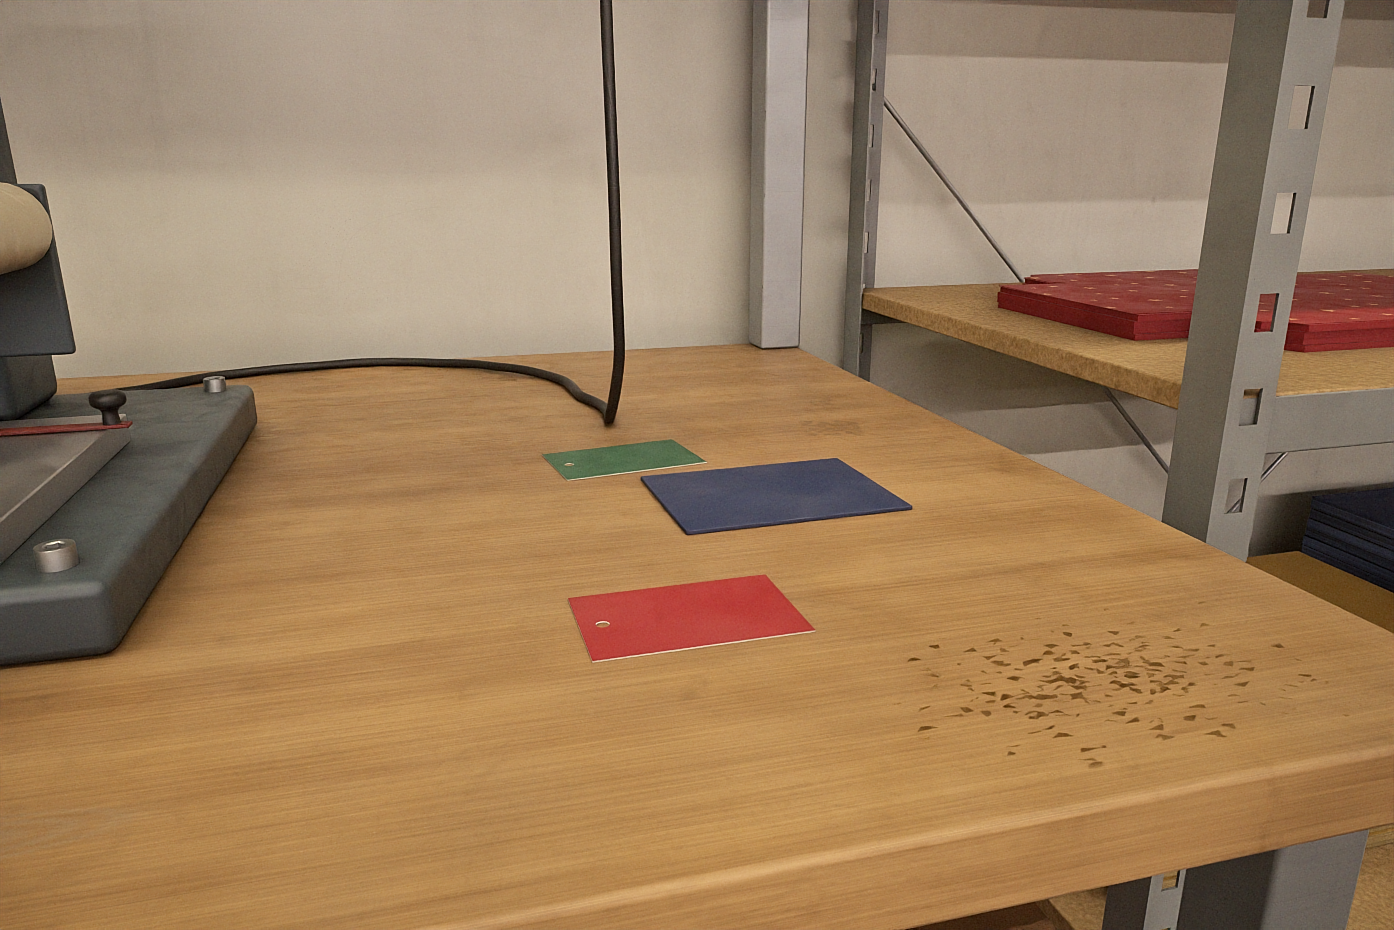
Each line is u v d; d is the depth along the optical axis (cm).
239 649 35.7
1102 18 99.9
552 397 74.2
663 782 27.9
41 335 45.3
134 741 30.0
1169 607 38.8
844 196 98.1
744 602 39.2
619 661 34.7
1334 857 34.8
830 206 98.0
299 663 34.6
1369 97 110.9
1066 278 89.0
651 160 92.2
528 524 48.0
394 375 82.2
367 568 42.8
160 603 39.4
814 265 99.3
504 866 24.6
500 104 87.3
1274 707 31.7
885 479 54.7
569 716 31.3
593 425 66.2
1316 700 32.1
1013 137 101.0
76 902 23.4
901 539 45.9
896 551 44.5
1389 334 65.5
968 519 48.5
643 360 88.2
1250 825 28.7
